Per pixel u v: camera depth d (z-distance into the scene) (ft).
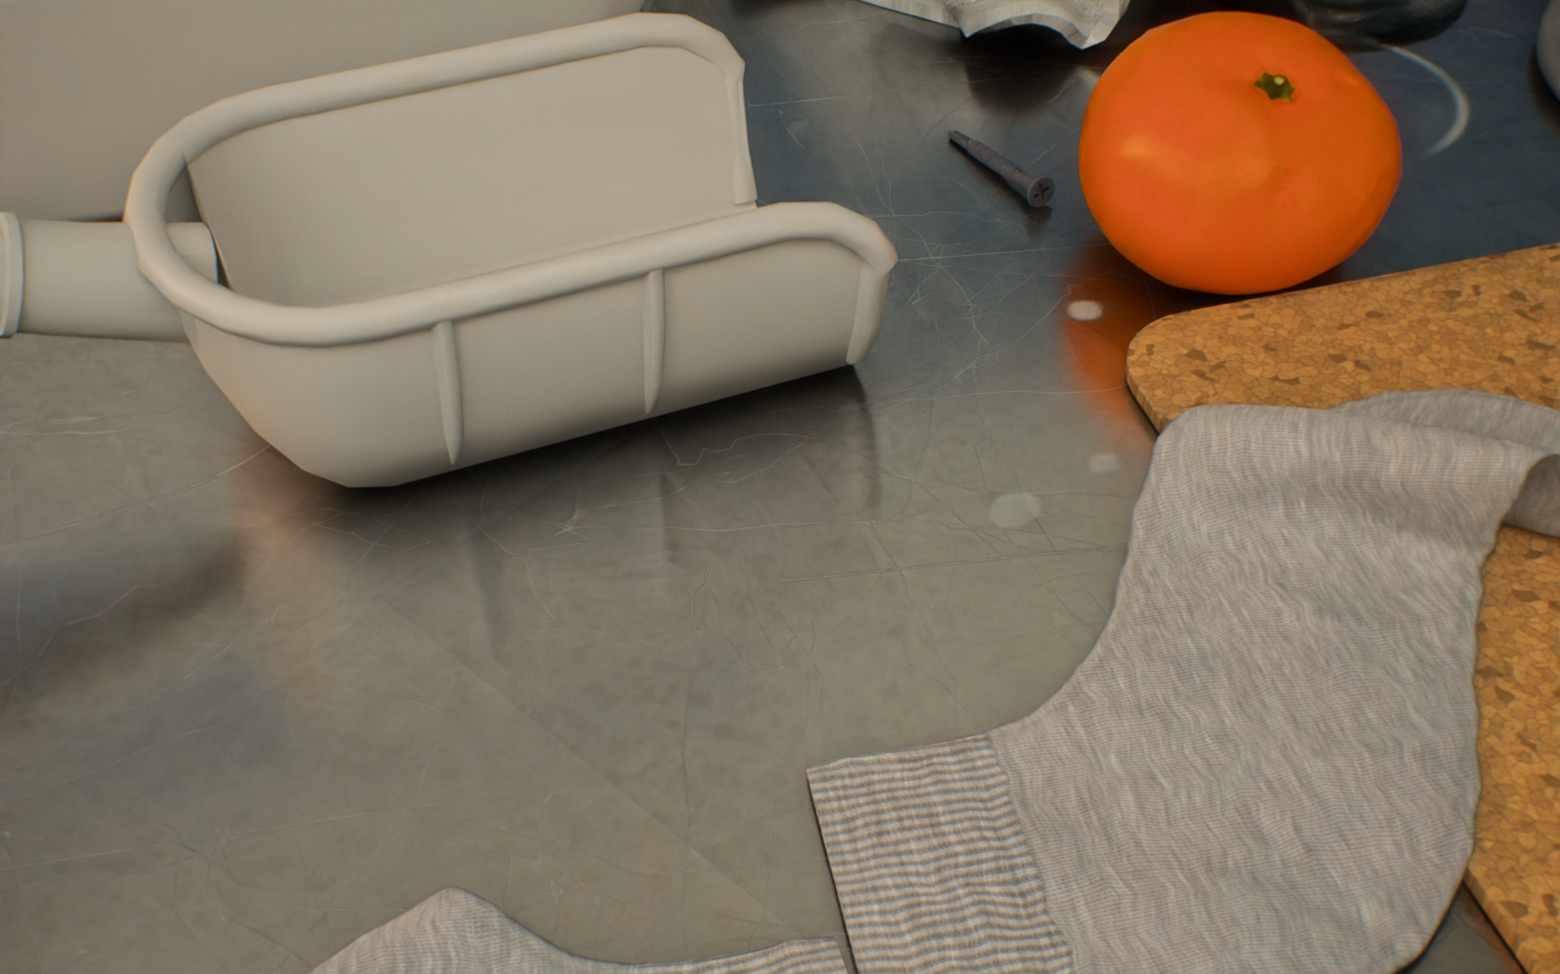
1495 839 1.090
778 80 1.732
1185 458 1.262
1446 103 1.683
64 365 1.438
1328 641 1.190
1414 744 1.129
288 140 1.395
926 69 1.742
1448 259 1.516
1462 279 1.474
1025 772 1.131
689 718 1.176
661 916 1.071
